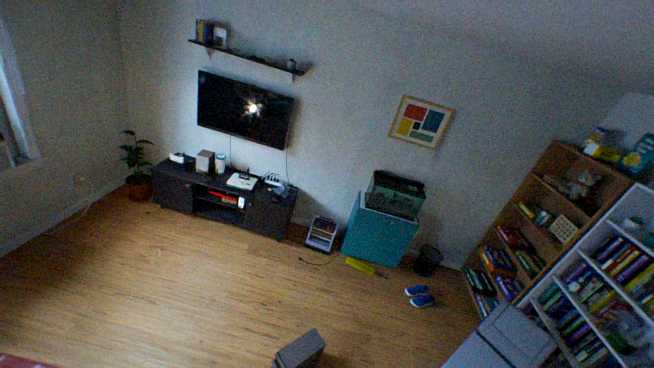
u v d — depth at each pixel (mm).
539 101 2324
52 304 1820
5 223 1969
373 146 2680
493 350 1754
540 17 919
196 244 2568
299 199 3076
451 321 2601
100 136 2548
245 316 2104
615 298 1718
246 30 2311
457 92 2362
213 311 2070
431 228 3067
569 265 2036
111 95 2536
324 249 2917
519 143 2511
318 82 2449
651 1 559
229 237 2755
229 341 1919
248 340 1959
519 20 1045
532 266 2326
